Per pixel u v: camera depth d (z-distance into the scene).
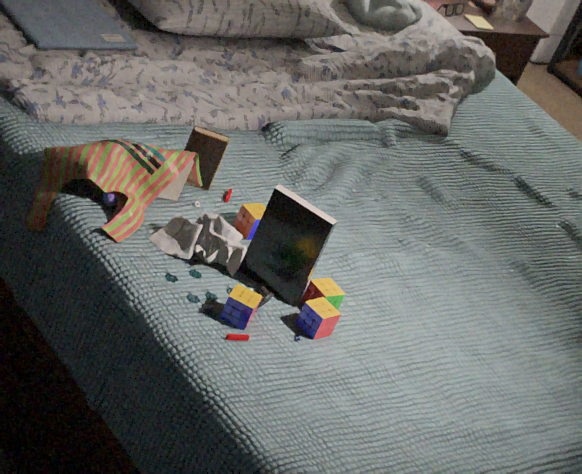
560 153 4.329
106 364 2.949
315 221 3.011
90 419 3.069
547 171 4.176
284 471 2.652
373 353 3.065
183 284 3.006
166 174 3.173
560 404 3.181
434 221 3.662
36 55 3.481
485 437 2.965
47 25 3.626
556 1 6.695
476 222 3.742
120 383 2.932
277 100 3.801
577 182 4.203
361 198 3.582
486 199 3.870
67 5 3.764
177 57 3.799
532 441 3.006
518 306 3.465
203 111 3.603
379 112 4.004
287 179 3.544
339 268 3.299
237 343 2.909
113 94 3.464
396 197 3.647
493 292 3.478
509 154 4.169
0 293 3.308
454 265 3.492
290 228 3.041
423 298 3.327
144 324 2.884
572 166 4.276
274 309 3.062
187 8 3.814
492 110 4.392
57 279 3.081
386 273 3.355
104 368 2.953
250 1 3.957
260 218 3.226
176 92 3.605
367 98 4.017
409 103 4.098
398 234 3.531
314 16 4.107
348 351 3.037
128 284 2.946
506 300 3.466
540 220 3.897
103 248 3.011
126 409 2.922
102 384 2.963
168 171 3.174
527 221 3.858
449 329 3.262
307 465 2.679
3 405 3.327
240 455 2.682
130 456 2.921
